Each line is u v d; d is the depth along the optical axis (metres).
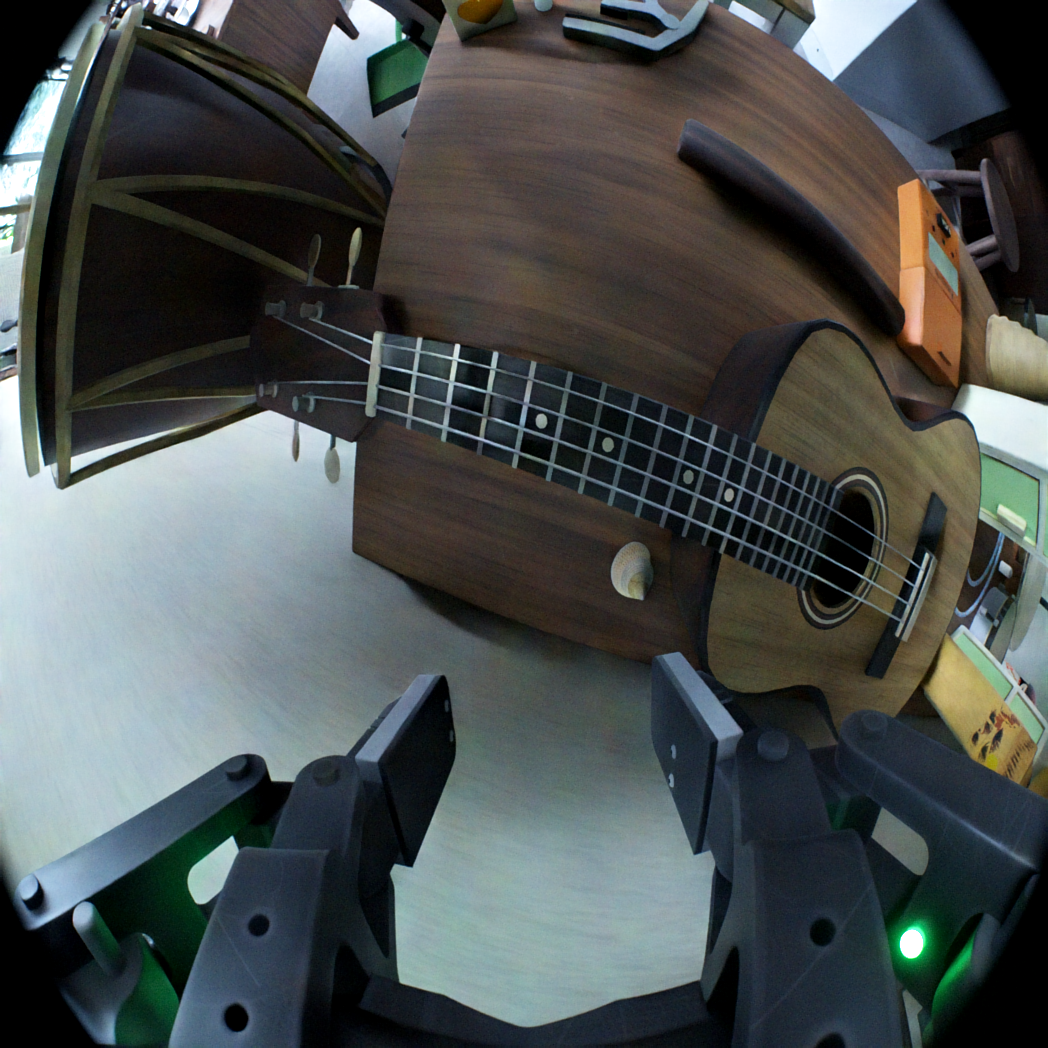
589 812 0.164
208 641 0.165
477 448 0.142
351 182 0.237
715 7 0.095
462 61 0.146
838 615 0.138
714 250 0.162
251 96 0.102
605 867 0.137
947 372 0.104
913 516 0.112
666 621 0.232
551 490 0.221
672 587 0.224
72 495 0.163
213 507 0.283
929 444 0.098
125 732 0.083
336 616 0.236
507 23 0.131
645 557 0.216
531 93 0.150
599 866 0.137
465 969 0.087
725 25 0.100
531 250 0.183
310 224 0.213
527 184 0.171
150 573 0.174
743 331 0.172
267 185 0.144
